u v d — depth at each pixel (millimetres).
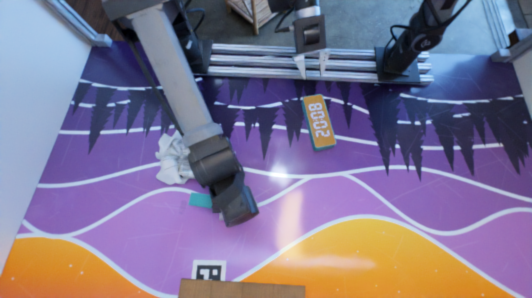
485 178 572
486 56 690
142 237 530
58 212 549
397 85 660
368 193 561
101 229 536
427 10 486
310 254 517
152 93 654
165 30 267
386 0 1710
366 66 658
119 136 611
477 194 559
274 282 499
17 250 524
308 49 498
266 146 601
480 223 538
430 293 492
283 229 535
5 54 497
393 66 632
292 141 605
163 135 585
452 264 510
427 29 472
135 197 559
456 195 559
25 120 538
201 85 662
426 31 478
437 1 450
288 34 1610
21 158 534
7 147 507
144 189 566
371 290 494
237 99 647
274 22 1646
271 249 521
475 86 658
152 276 504
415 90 655
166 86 272
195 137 270
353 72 675
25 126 539
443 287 496
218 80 667
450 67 679
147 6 260
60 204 555
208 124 282
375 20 1649
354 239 527
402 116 628
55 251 522
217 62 678
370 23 1640
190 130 276
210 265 510
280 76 661
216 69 660
